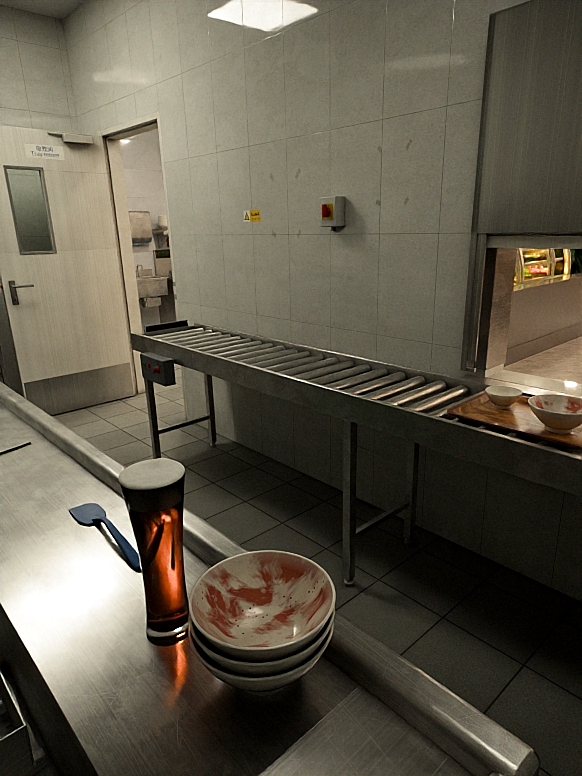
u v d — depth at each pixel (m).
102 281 4.209
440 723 0.574
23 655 0.752
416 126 2.077
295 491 2.891
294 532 2.507
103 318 4.277
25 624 0.774
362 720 0.611
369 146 2.257
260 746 0.584
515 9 1.670
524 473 1.447
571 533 1.984
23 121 4.000
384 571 2.213
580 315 6.281
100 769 0.566
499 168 1.810
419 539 2.429
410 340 2.324
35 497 1.139
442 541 2.410
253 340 2.932
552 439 1.438
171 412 4.180
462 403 1.738
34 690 0.731
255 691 0.606
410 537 2.370
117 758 0.577
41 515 1.066
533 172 1.733
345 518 2.042
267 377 2.206
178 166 3.342
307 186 2.571
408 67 2.048
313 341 2.785
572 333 6.233
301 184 2.597
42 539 0.984
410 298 2.275
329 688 0.654
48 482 1.204
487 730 0.559
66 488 1.174
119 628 0.760
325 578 0.677
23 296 3.843
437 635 1.868
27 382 3.984
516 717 1.561
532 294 5.295
